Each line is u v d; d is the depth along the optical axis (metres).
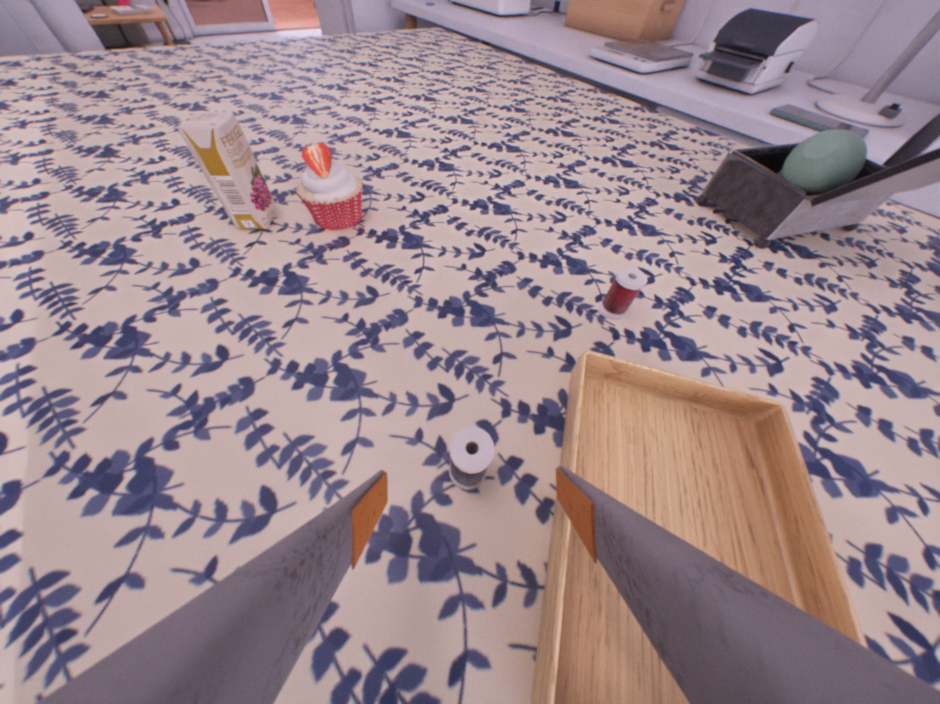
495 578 0.178
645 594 0.078
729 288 0.339
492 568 0.181
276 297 0.297
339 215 0.350
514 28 1.061
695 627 0.061
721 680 0.055
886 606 0.180
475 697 0.150
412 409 0.237
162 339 0.262
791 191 0.344
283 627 0.069
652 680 0.155
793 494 0.196
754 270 0.360
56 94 0.561
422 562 0.181
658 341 0.289
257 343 0.265
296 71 0.711
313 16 4.659
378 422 0.229
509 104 0.653
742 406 0.234
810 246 0.396
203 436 0.217
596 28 1.065
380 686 0.151
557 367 0.266
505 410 0.240
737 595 0.061
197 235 0.346
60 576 0.169
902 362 0.289
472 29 1.074
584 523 0.117
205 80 0.645
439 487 0.205
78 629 0.157
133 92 0.586
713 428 0.237
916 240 0.417
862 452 0.235
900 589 0.185
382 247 0.350
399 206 0.402
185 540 0.181
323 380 0.247
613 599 0.173
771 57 0.670
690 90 0.726
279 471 0.206
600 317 0.303
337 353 0.263
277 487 0.200
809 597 0.172
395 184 0.434
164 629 0.056
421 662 0.156
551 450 0.223
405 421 0.231
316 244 0.347
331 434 0.222
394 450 0.218
